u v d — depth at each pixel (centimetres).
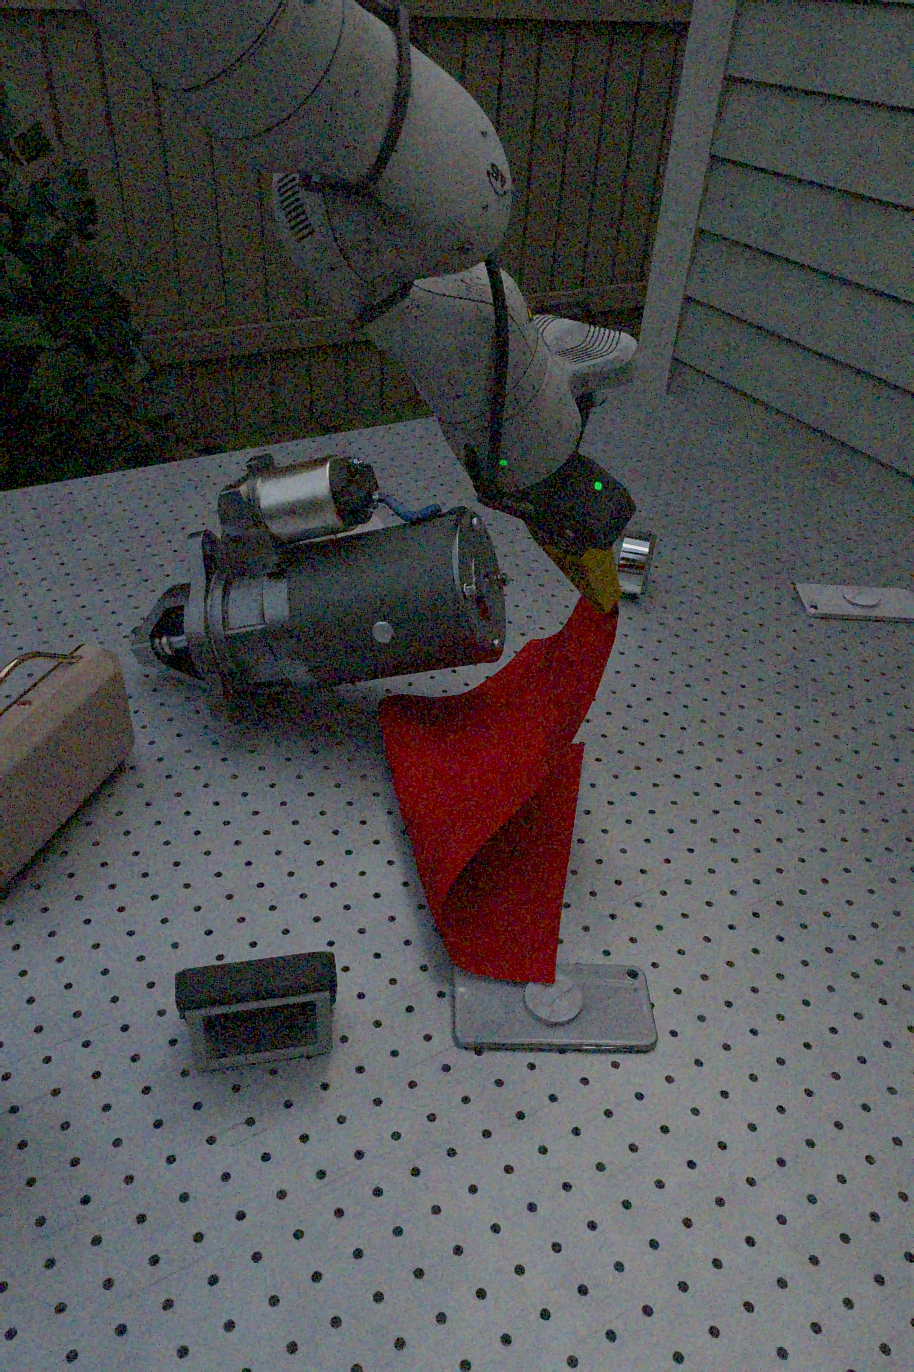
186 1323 51.7
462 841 70.0
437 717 88.9
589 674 73.7
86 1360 50.2
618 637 105.4
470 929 72.7
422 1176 58.5
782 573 118.0
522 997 67.8
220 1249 54.7
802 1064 65.5
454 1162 59.2
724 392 196.7
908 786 88.2
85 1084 62.2
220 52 31.7
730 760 90.0
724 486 136.7
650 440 148.5
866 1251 56.2
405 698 91.5
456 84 40.2
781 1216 57.7
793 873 79.2
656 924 74.4
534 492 57.9
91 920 72.6
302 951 71.0
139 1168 58.1
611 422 153.5
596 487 58.7
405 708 89.3
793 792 86.9
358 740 90.0
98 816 80.9
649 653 103.2
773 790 87.0
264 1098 61.9
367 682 97.1
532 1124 61.3
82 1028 65.3
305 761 87.4
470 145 40.0
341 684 88.3
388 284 45.6
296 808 82.6
